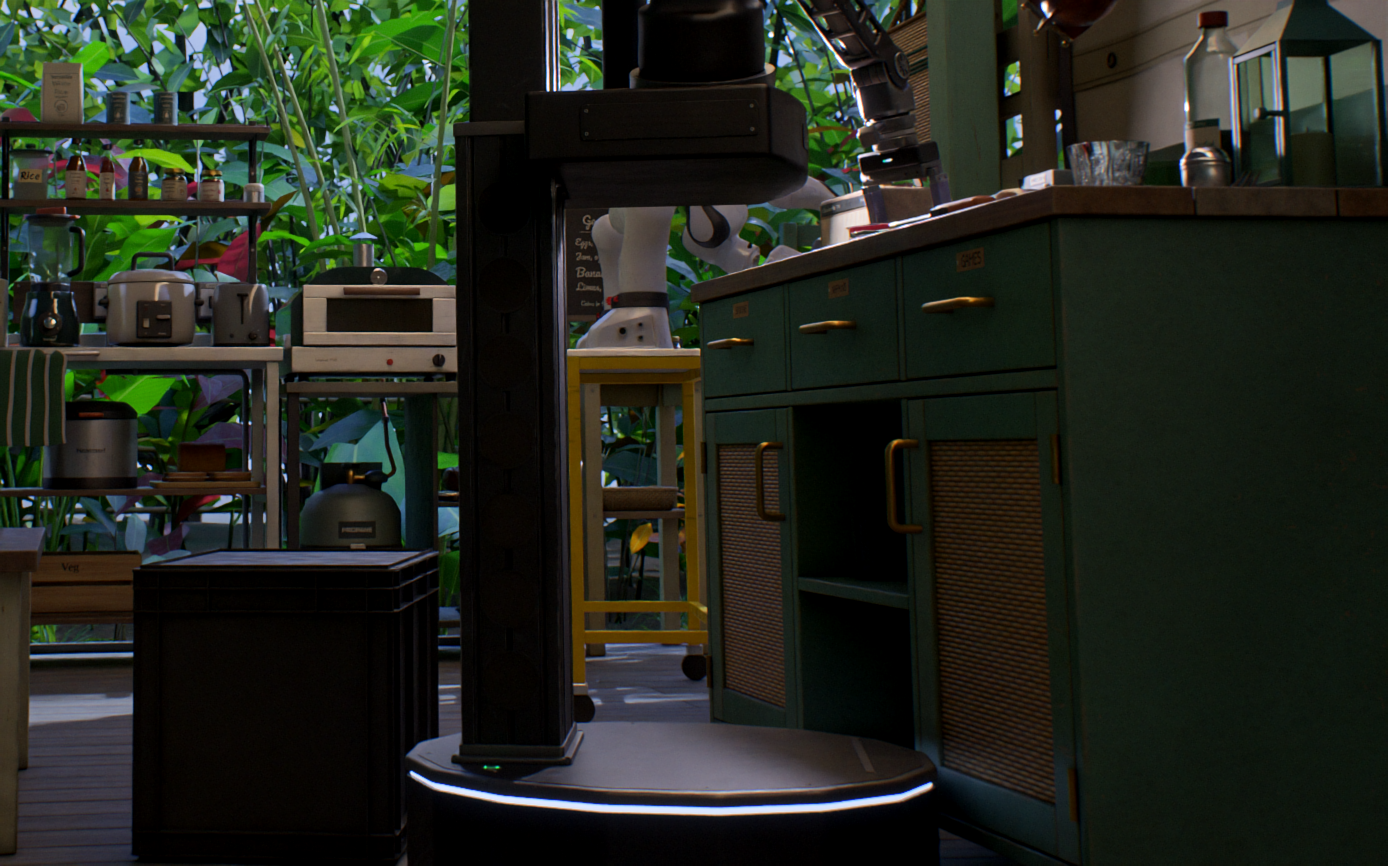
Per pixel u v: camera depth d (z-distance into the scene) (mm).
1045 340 2264
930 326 2562
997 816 2379
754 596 3226
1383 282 2276
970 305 2385
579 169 2414
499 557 2436
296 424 6233
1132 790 2182
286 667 3226
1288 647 2220
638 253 5042
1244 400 2243
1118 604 2201
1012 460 2355
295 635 3229
